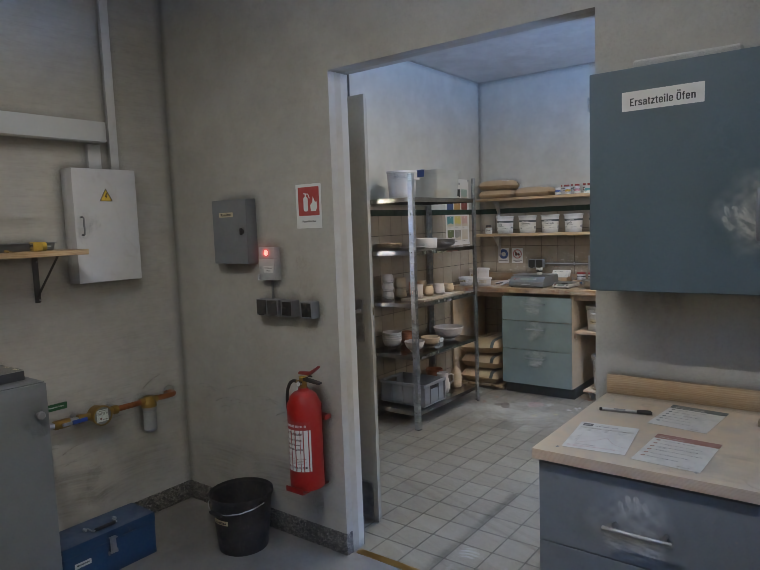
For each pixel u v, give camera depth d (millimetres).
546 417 4640
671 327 1885
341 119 2666
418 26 2307
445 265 5539
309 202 2719
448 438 4268
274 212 2856
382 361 4839
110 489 3082
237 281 3057
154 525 2873
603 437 1594
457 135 5635
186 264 3288
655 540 1363
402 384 4609
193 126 3142
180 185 3252
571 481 1510
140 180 3160
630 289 1715
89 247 2862
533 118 5623
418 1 2296
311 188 2704
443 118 5437
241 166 2958
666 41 1816
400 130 4934
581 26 4261
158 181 3242
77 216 2813
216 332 3194
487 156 5931
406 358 4445
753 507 1280
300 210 2756
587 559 1505
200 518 3204
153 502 3275
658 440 1559
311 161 2689
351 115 2935
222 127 3011
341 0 2507
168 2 3163
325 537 2865
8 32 2651
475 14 2166
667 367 1903
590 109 1731
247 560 2781
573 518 1517
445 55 4877
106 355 3044
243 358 3088
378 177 4727
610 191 1721
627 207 1698
